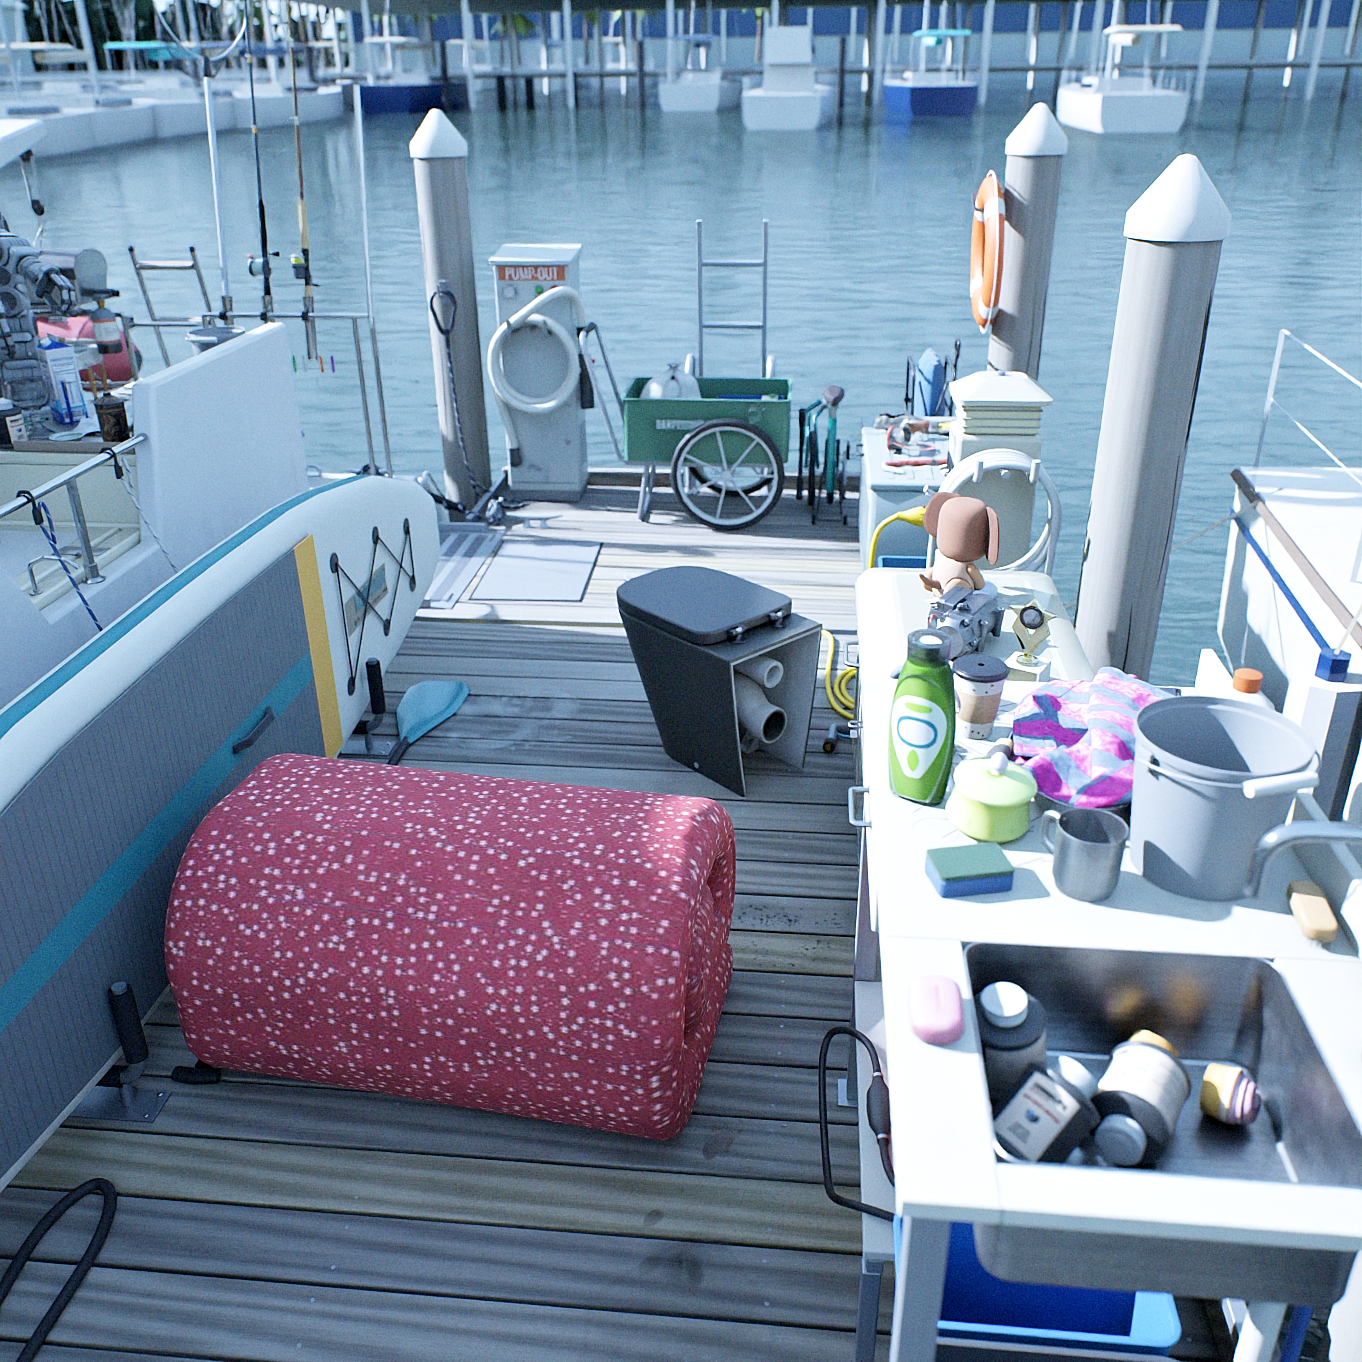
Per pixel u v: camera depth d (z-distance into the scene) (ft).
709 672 10.828
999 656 9.312
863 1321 5.977
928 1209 3.624
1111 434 10.551
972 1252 5.560
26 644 9.532
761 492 19.524
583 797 7.794
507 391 18.176
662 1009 6.841
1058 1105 4.168
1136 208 9.862
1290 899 4.787
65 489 11.777
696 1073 7.740
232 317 17.176
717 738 11.167
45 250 16.961
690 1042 7.861
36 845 6.814
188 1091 8.077
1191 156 9.672
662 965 6.858
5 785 6.619
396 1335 6.490
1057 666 9.146
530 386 18.533
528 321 17.786
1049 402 11.274
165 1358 6.387
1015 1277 3.940
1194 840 4.786
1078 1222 3.585
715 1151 7.575
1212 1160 4.387
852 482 19.569
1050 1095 4.188
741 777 11.178
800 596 15.655
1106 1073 4.474
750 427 17.217
